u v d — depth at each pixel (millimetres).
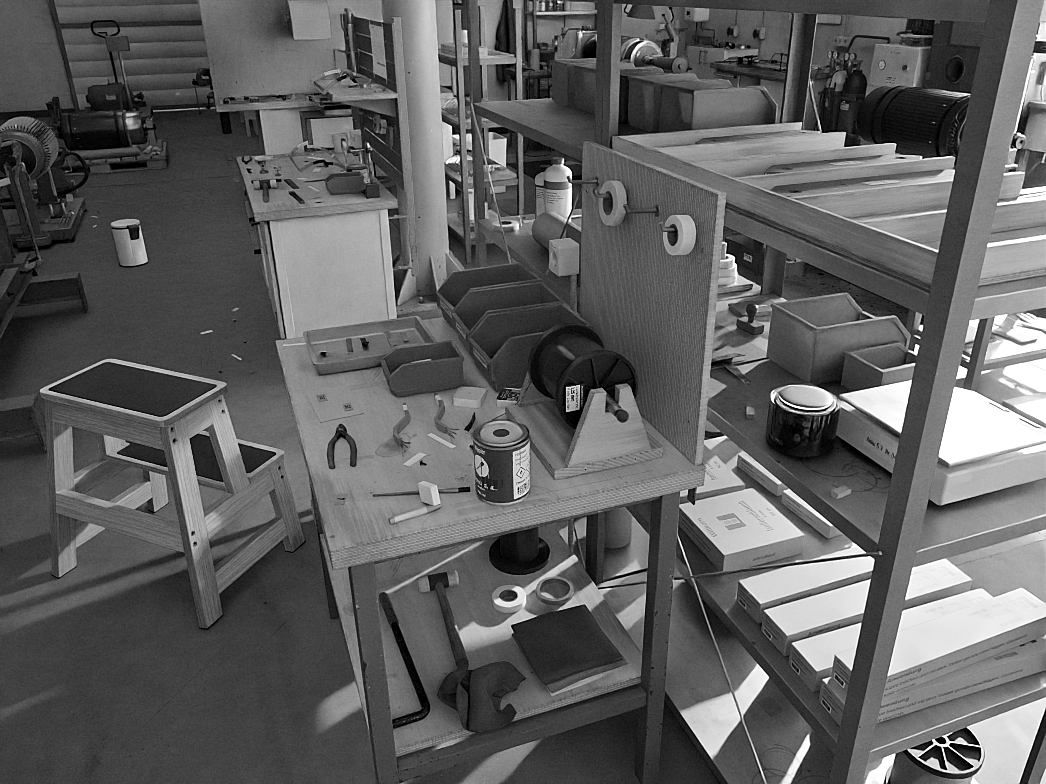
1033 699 1488
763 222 1354
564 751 2001
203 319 4585
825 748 1855
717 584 1746
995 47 898
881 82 6580
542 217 2506
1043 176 6116
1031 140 5411
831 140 1806
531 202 6892
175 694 2174
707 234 1369
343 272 3733
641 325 1648
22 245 5754
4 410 3177
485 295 2055
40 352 4200
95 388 2384
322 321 3791
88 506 2447
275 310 3855
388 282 3822
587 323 1843
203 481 2491
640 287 1626
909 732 1400
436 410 1750
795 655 1514
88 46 11364
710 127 1964
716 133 1873
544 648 1836
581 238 1857
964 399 1437
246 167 4305
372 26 3737
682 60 7017
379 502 1444
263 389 3791
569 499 1452
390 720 1555
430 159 4505
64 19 11149
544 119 2362
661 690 1794
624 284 1690
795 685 1496
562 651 1825
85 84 11529
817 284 4993
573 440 1494
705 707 1963
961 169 964
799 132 1883
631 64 2533
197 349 4212
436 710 1734
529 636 1871
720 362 1772
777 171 1514
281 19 5997
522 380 1828
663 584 1664
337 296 3768
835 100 7518
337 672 2237
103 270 5386
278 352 2034
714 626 2207
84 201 6758
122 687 2197
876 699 1303
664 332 1563
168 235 6114
